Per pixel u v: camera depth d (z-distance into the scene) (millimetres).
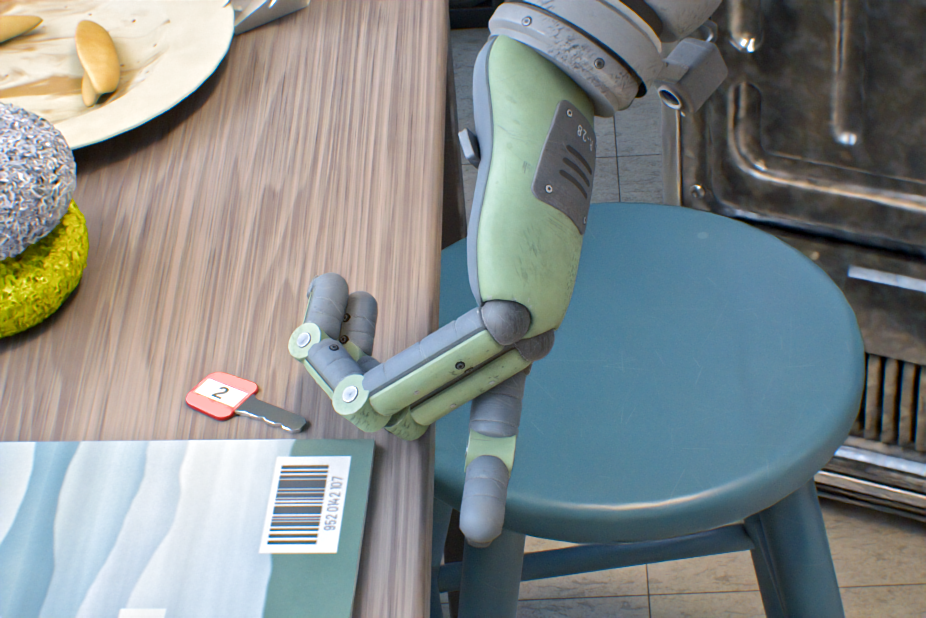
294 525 828
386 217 979
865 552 1849
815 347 1349
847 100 1650
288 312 932
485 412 853
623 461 1285
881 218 1687
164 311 939
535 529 1270
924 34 1581
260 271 955
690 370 1345
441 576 1631
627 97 845
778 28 1628
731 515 1269
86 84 1057
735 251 1428
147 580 811
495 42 838
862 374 1336
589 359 1360
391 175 1003
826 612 1364
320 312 865
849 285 1731
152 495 846
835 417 1302
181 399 894
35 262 922
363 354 870
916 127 1628
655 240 1443
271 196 997
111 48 1077
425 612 803
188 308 939
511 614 1345
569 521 1260
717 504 1260
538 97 830
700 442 1293
